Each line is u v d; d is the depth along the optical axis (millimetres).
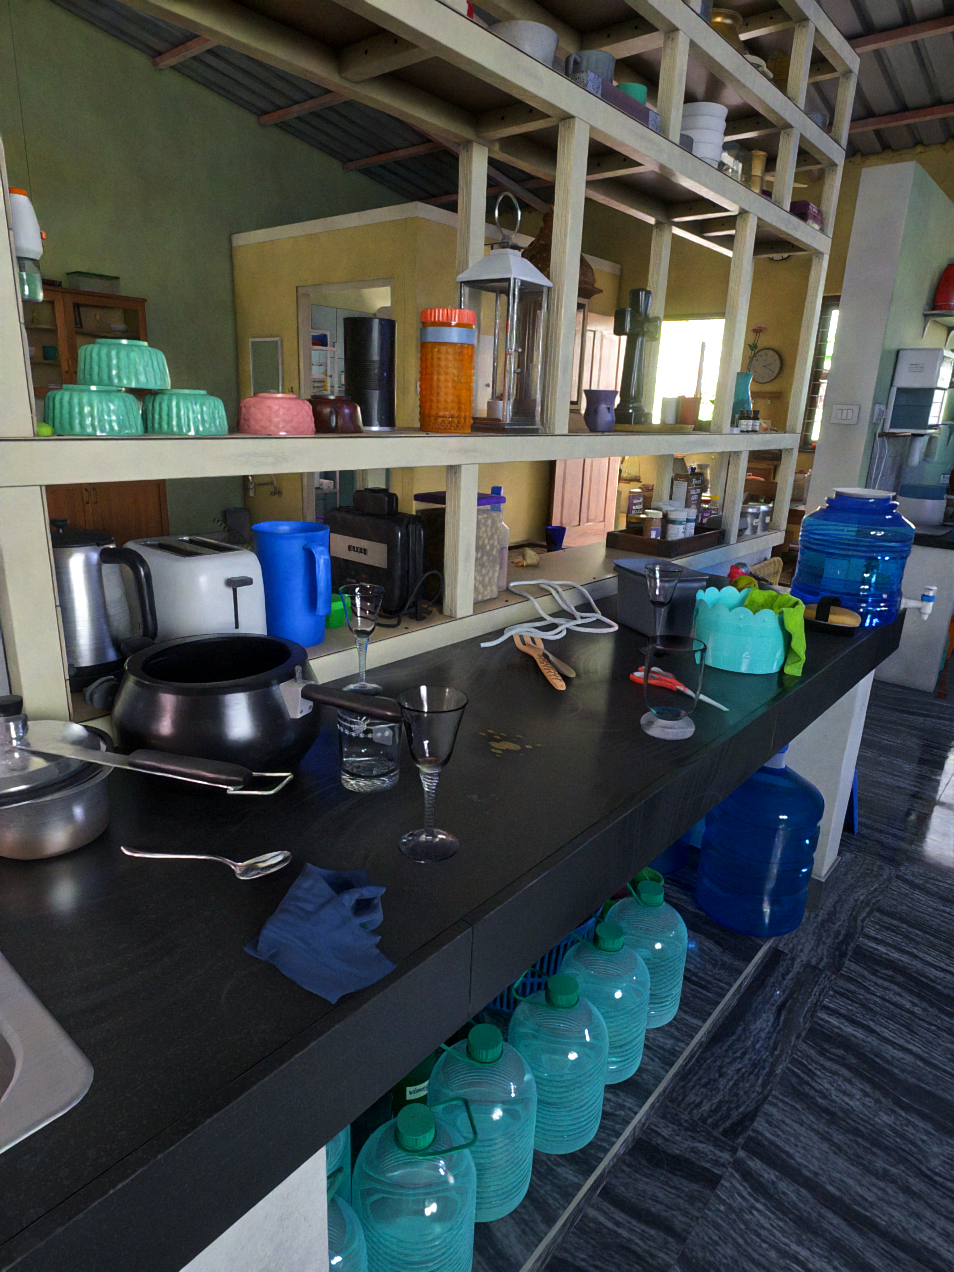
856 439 3643
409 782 971
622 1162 1365
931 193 3557
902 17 4131
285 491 6587
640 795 961
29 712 940
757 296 6292
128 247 5785
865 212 3436
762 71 2103
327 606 1253
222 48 5374
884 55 4504
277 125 6457
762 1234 1255
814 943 1954
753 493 4530
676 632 1606
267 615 1293
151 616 1088
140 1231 485
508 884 772
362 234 5419
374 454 1272
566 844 850
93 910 709
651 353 2387
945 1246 1248
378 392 1446
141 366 1016
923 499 4091
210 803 902
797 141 2246
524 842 848
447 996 701
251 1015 597
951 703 3662
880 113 5057
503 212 7680
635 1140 1400
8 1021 579
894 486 4232
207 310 6360
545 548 3614
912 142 5360
